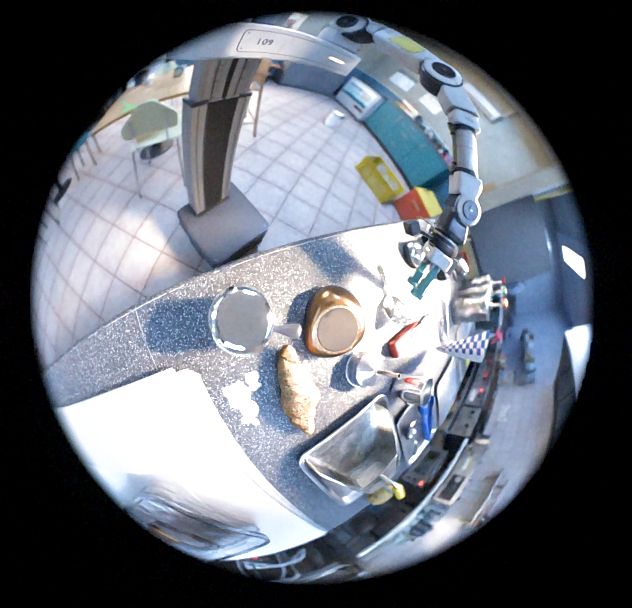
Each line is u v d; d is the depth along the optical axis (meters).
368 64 1.313
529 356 1.121
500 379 1.430
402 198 1.898
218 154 0.500
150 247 0.816
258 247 1.175
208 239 0.801
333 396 0.304
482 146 1.150
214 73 0.132
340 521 0.243
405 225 0.274
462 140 0.147
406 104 1.588
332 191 1.577
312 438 0.271
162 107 0.255
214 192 0.723
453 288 0.648
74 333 0.378
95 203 0.492
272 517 0.171
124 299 0.694
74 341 0.367
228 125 0.385
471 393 1.316
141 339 0.175
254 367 0.252
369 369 0.299
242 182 1.172
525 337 1.431
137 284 0.755
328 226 1.476
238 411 0.227
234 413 0.224
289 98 1.646
